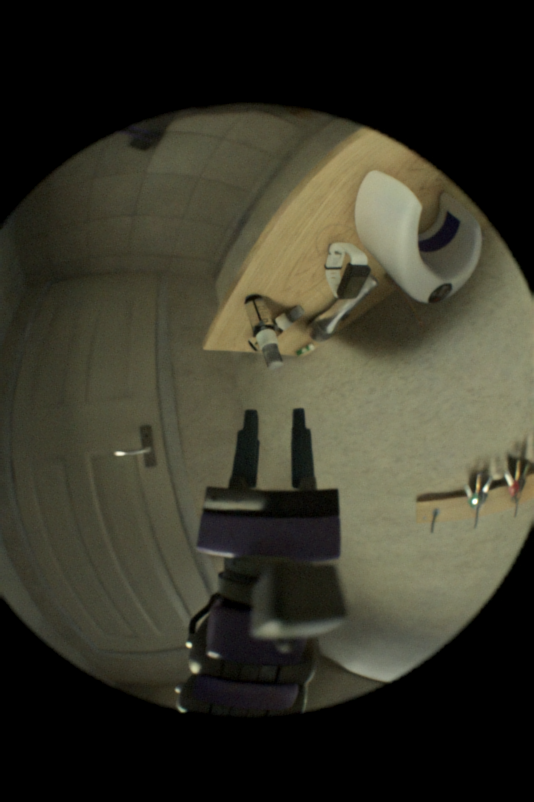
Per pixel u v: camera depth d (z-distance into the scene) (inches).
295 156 8.70
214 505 4.73
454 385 6.93
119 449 22.15
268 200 17.76
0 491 8.36
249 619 2.33
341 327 14.24
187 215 21.52
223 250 32.57
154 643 11.07
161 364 27.85
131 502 20.81
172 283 33.96
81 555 14.04
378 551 11.55
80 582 11.61
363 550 13.07
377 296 10.09
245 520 4.32
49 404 18.16
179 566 20.25
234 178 14.98
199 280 37.63
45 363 18.45
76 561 13.06
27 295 15.68
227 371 33.56
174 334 30.86
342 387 15.58
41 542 10.66
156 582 17.77
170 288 33.34
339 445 16.38
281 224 5.09
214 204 20.39
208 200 19.19
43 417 16.94
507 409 3.02
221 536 4.12
